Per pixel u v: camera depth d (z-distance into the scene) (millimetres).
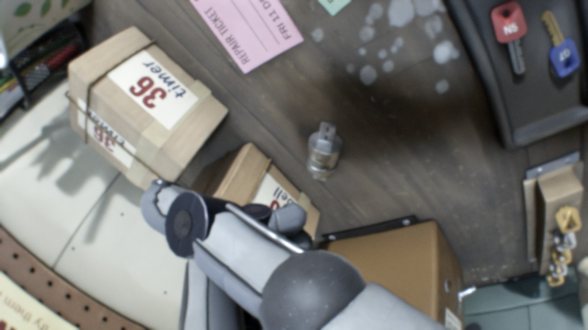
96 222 253
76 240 226
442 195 239
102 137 185
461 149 194
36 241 186
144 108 170
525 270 304
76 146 256
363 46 159
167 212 60
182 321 54
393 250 276
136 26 185
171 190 70
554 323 229
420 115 184
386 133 206
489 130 172
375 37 152
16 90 148
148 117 170
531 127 150
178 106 192
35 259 169
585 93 112
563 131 133
